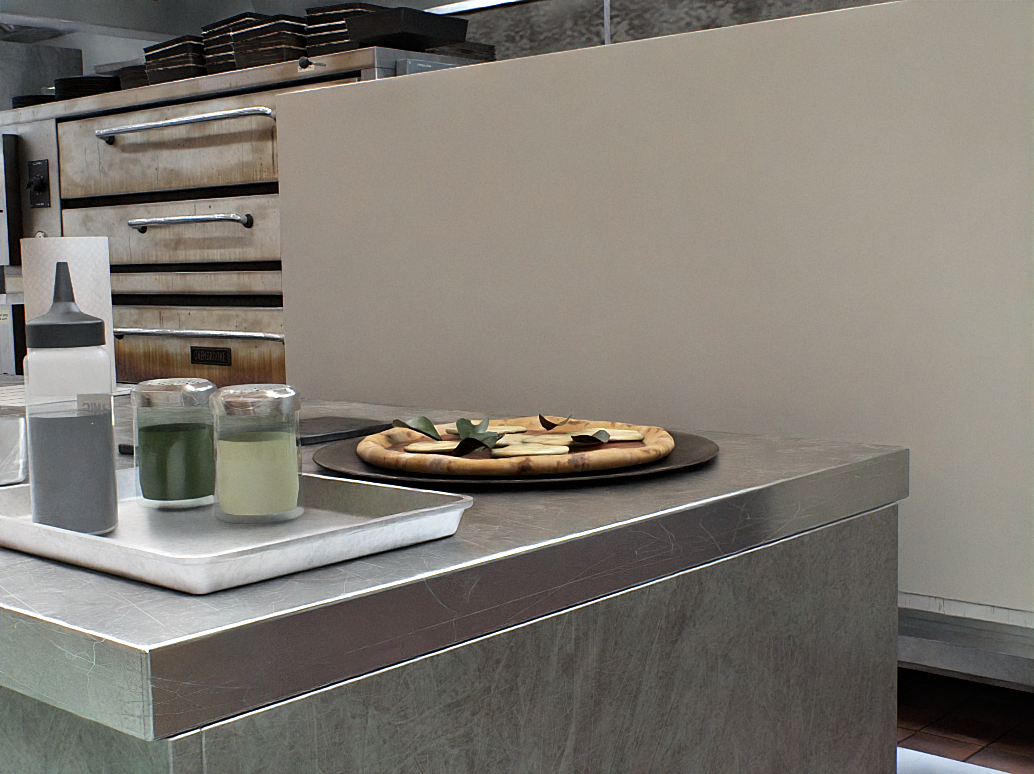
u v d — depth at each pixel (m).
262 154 3.921
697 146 1.577
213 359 4.149
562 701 0.927
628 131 1.640
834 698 1.216
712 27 4.281
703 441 1.312
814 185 1.481
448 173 1.844
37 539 0.880
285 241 2.084
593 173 1.680
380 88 1.917
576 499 1.062
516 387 1.794
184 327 4.245
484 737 0.869
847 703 1.235
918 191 1.403
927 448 1.420
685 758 1.042
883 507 1.271
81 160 4.553
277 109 2.070
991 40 1.340
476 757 0.864
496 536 0.928
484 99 1.789
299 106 2.036
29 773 0.790
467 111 1.811
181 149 4.177
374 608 0.792
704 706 1.059
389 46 3.880
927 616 1.453
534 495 1.084
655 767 1.013
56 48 5.392
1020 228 1.337
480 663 0.863
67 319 0.926
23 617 0.755
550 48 4.719
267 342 3.978
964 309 1.381
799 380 1.514
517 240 1.772
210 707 0.709
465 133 1.817
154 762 0.701
